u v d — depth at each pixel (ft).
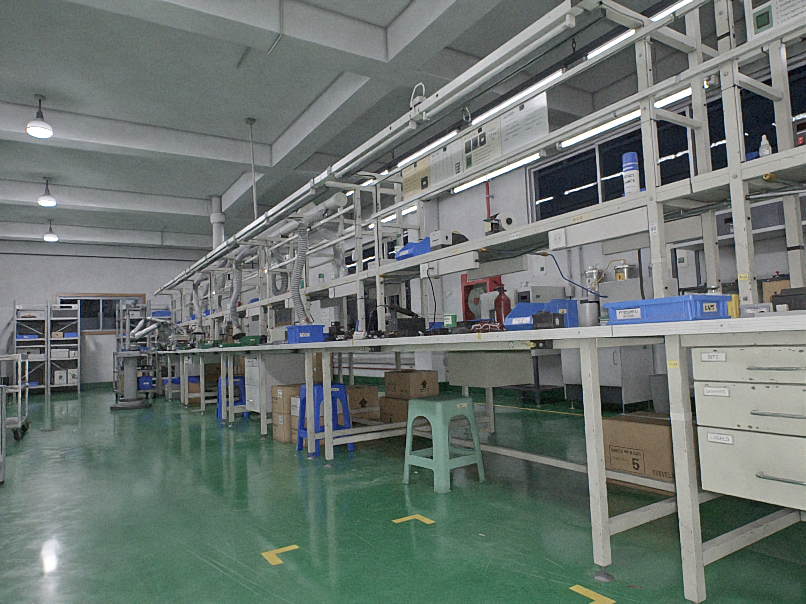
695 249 16.156
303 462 11.934
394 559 6.382
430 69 15.871
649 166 6.671
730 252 15.578
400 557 6.433
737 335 4.494
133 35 14.926
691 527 4.796
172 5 12.169
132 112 19.683
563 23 6.464
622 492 8.645
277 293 19.702
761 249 14.886
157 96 18.540
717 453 4.611
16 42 15.011
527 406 19.769
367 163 11.188
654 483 7.289
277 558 6.566
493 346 7.041
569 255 20.734
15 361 36.304
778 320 4.049
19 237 34.728
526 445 12.709
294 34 13.625
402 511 8.175
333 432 12.552
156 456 13.379
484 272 11.129
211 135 22.081
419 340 8.125
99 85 17.607
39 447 15.504
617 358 16.902
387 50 15.076
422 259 10.901
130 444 15.325
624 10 6.553
